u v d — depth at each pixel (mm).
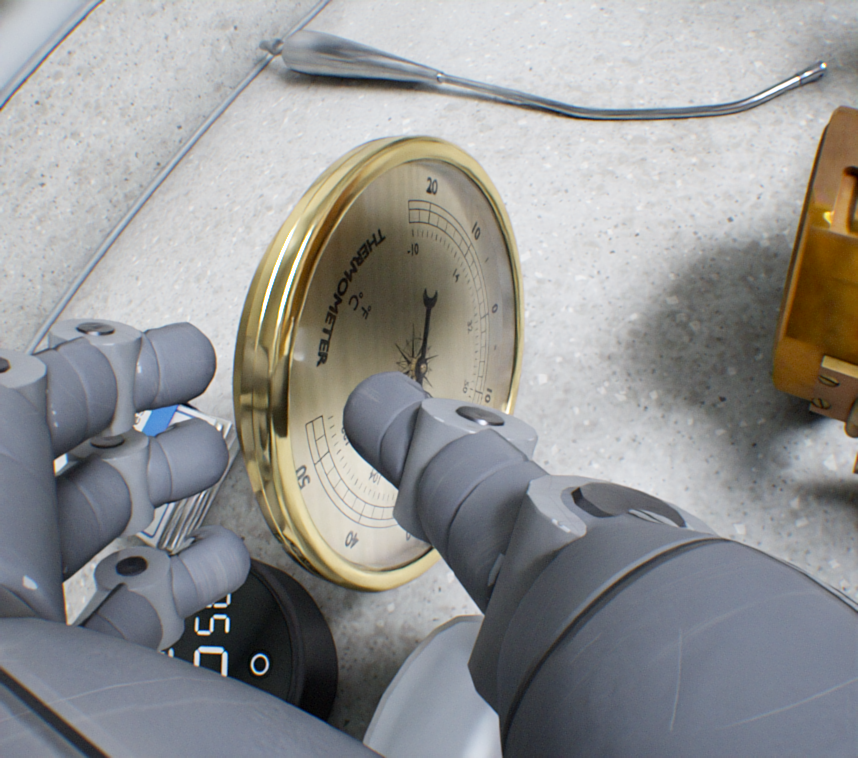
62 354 88
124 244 338
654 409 189
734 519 166
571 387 203
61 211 316
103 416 93
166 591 114
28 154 290
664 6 267
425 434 96
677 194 219
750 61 234
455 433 93
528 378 210
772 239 197
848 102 207
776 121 216
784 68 226
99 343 95
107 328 101
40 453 64
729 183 213
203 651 178
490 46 296
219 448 129
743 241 201
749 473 170
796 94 218
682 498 174
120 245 340
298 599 181
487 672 66
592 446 192
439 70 285
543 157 250
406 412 106
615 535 53
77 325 101
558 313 216
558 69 271
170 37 320
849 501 154
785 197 202
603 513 62
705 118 229
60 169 306
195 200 329
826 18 229
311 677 167
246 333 116
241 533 225
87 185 322
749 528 163
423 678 144
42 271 321
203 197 327
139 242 333
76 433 86
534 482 70
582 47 272
